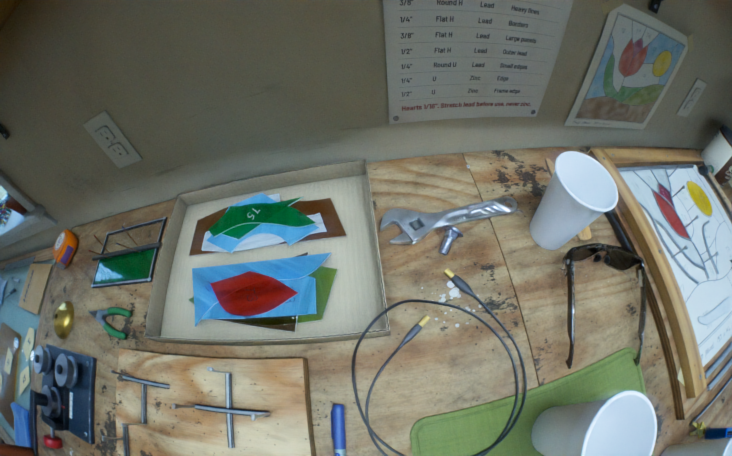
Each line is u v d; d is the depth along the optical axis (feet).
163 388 0.808
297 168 1.449
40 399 0.515
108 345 0.945
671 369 0.675
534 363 0.870
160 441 0.675
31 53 0.392
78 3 0.389
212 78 0.911
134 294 1.113
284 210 1.256
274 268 1.108
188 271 1.164
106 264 1.208
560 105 1.214
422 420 0.795
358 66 0.998
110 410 0.752
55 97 0.638
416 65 1.003
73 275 1.189
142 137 1.042
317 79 1.024
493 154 1.453
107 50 0.621
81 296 1.101
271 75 0.968
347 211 1.291
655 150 1.291
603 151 1.281
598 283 0.999
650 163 1.246
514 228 1.192
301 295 1.049
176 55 0.774
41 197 1.080
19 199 0.944
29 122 0.635
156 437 0.682
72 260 1.261
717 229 0.961
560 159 0.900
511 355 0.888
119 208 1.427
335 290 1.086
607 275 1.012
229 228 1.226
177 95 0.925
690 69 0.830
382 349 0.959
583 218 0.835
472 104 1.192
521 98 1.164
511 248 1.139
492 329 0.952
